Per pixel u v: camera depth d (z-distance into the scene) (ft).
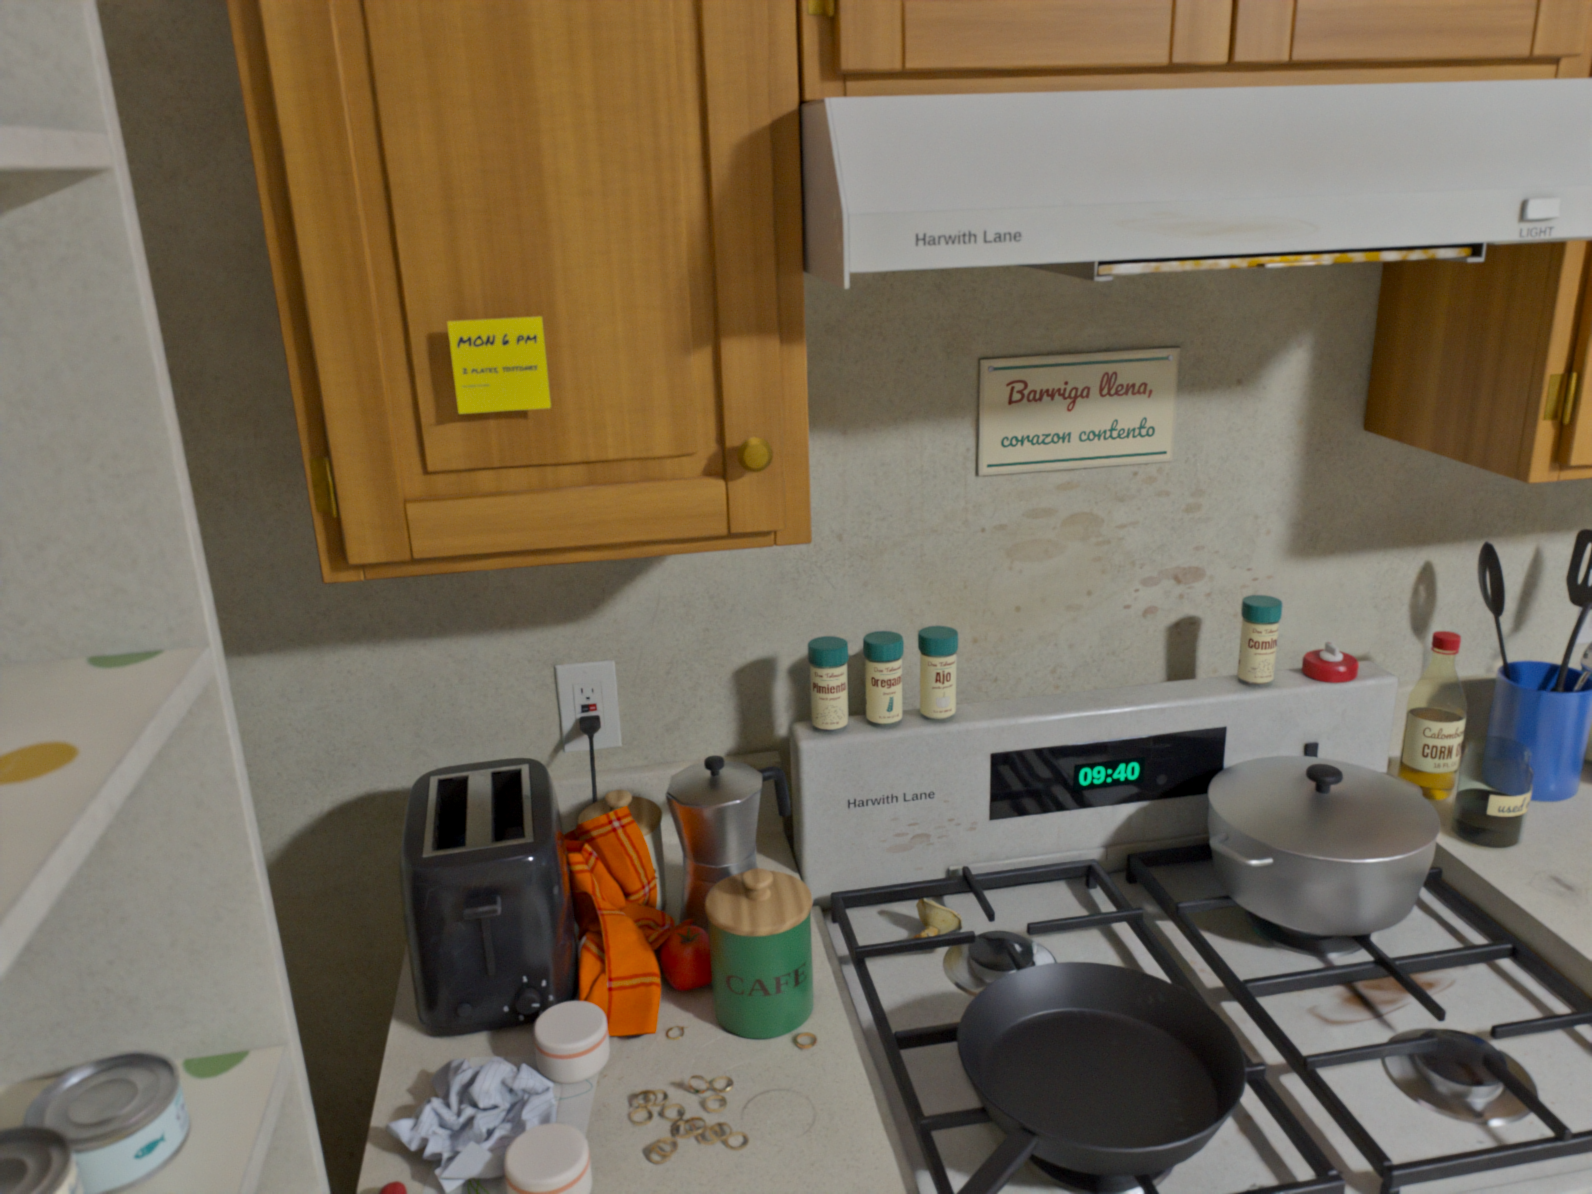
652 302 3.515
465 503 3.592
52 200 2.251
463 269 3.398
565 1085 3.778
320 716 4.767
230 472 4.427
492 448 3.563
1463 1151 3.633
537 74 3.279
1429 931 4.650
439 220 3.348
